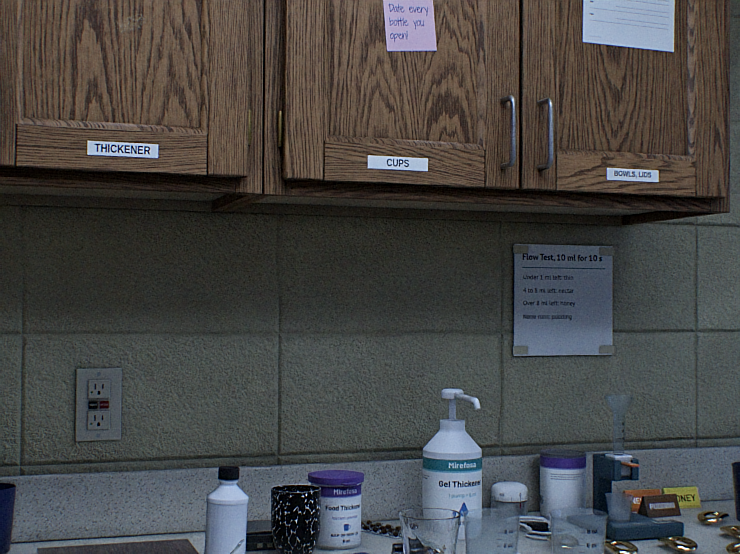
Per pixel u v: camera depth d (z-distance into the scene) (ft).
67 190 5.315
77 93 4.625
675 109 5.569
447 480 5.582
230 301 5.875
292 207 5.970
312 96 4.927
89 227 5.649
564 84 5.368
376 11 5.063
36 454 5.541
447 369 6.269
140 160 4.676
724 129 5.629
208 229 5.846
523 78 5.269
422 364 6.220
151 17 4.732
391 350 6.162
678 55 5.581
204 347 5.825
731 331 6.891
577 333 6.523
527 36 5.278
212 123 4.779
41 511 5.477
